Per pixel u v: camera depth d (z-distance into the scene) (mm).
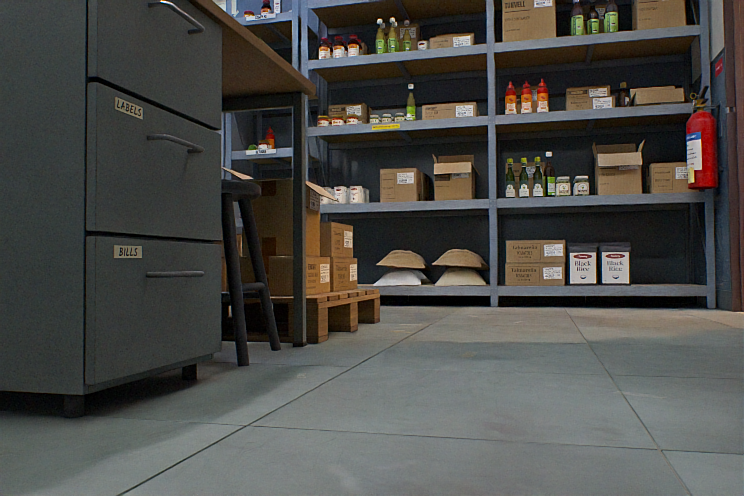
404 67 3998
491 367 1440
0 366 986
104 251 971
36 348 970
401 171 3797
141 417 976
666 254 3807
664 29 3406
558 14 4005
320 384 1246
